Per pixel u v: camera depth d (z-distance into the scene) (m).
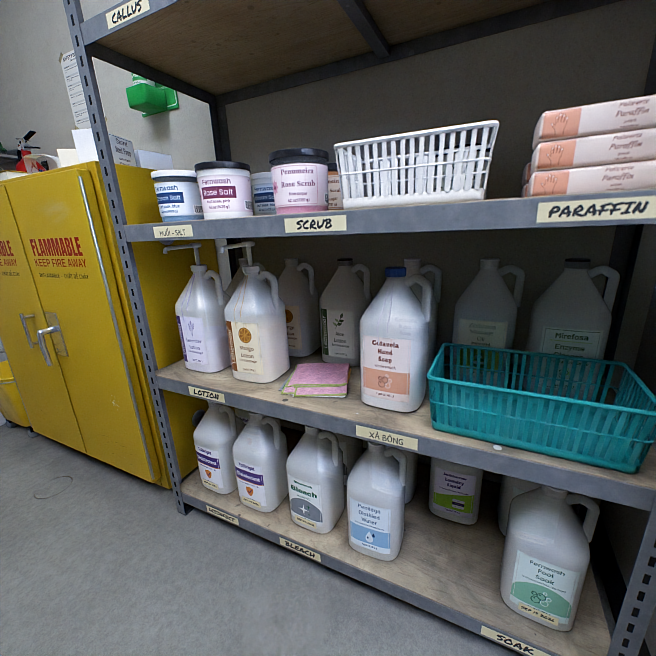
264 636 0.775
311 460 0.871
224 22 0.724
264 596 0.859
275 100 1.030
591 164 0.474
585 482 0.530
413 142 0.523
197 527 1.070
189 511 1.127
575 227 0.795
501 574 0.755
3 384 1.474
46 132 1.559
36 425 1.477
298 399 0.793
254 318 0.827
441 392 0.756
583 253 0.802
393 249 1.001
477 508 0.911
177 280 1.151
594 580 0.769
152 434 1.144
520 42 0.745
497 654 0.724
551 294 0.715
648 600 0.536
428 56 0.827
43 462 1.417
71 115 1.452
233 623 0.803
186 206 0.835
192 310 0.912
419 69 0.843
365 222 0.567
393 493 0.780
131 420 1.101
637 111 0.438
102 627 0.807
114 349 1.025
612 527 0.853
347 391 0.821
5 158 1.671
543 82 0.747
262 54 0.863
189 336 0.946
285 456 1.022
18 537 1.063
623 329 0.810
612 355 0.807
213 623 0.805
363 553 0.850
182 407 1.220
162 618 0.820
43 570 0.953
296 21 0.732
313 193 0.677
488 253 0.892
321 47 0.842
